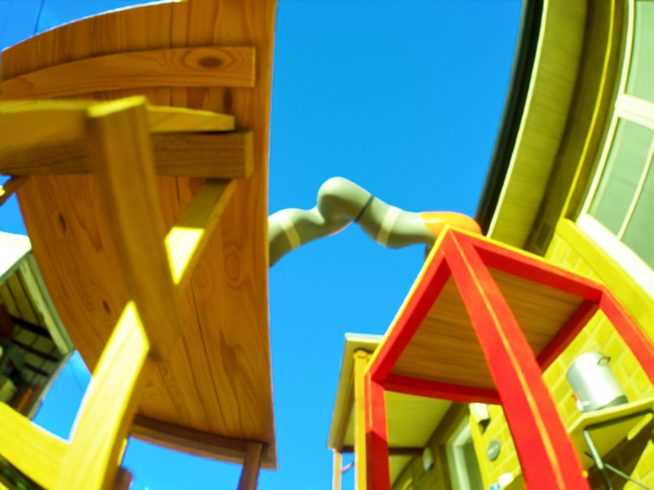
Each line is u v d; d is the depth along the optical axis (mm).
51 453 189
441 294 662
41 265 650
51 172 477
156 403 918
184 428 983
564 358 1800
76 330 765
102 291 677
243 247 599
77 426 201
